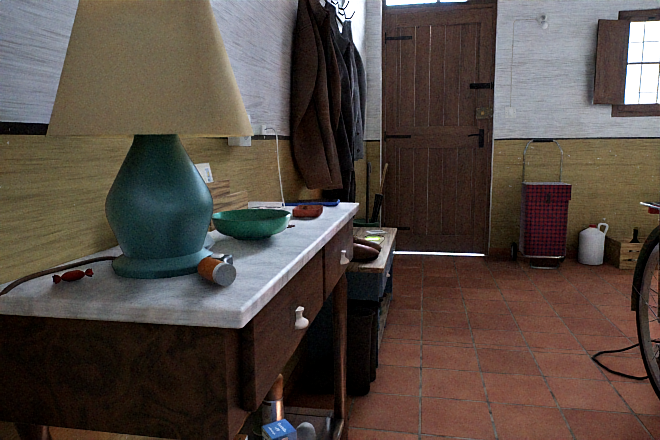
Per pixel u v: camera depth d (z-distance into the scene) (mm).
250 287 576
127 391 557
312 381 1955
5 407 592
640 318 1985
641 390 1963
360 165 3999
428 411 1824
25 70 640
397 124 4312
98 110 533
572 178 4106
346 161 2335
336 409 1440
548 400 1894
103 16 549
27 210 649
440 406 1858
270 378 632
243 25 1402
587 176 4083
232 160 1337
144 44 546
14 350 577
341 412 1436
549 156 4113
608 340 2459
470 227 4329
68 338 561
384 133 4320
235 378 559
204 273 594
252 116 1487
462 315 2834
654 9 3821
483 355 2300
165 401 550
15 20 623
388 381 2057
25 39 639
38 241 668
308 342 2217
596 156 4049
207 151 1181
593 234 3927
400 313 2878
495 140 4172
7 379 585
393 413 1813
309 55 1860
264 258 722
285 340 698
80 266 685
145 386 552
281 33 1766
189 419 548
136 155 622
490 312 2880
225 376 533
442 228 4374
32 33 650
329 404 1880
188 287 579
